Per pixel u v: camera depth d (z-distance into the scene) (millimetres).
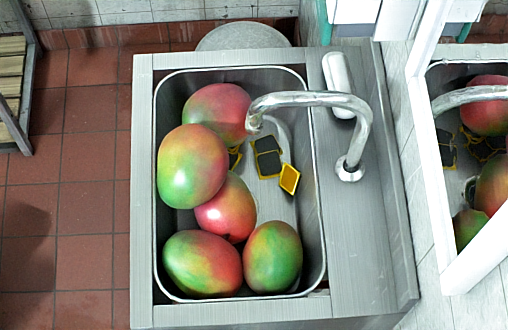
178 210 1087
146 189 966
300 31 2019
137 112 1016
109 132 1990
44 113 2012
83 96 2038
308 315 898
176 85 1069
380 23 779
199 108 1014
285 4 2001
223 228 993
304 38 1930
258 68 1055
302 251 995
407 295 848
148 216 950
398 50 895
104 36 2063
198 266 936
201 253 942
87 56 2097
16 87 1932
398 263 891
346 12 758
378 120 972
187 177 938
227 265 953
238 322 892
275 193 1103
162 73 1108
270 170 1107
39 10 1935
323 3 802
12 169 1935
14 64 1964
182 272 934
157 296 1076
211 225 994
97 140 1979
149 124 1009
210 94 1023
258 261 950
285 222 1012
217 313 897
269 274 937
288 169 1085
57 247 1843
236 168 1119
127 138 1983
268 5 2001
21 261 1823
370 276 922
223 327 907
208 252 947
